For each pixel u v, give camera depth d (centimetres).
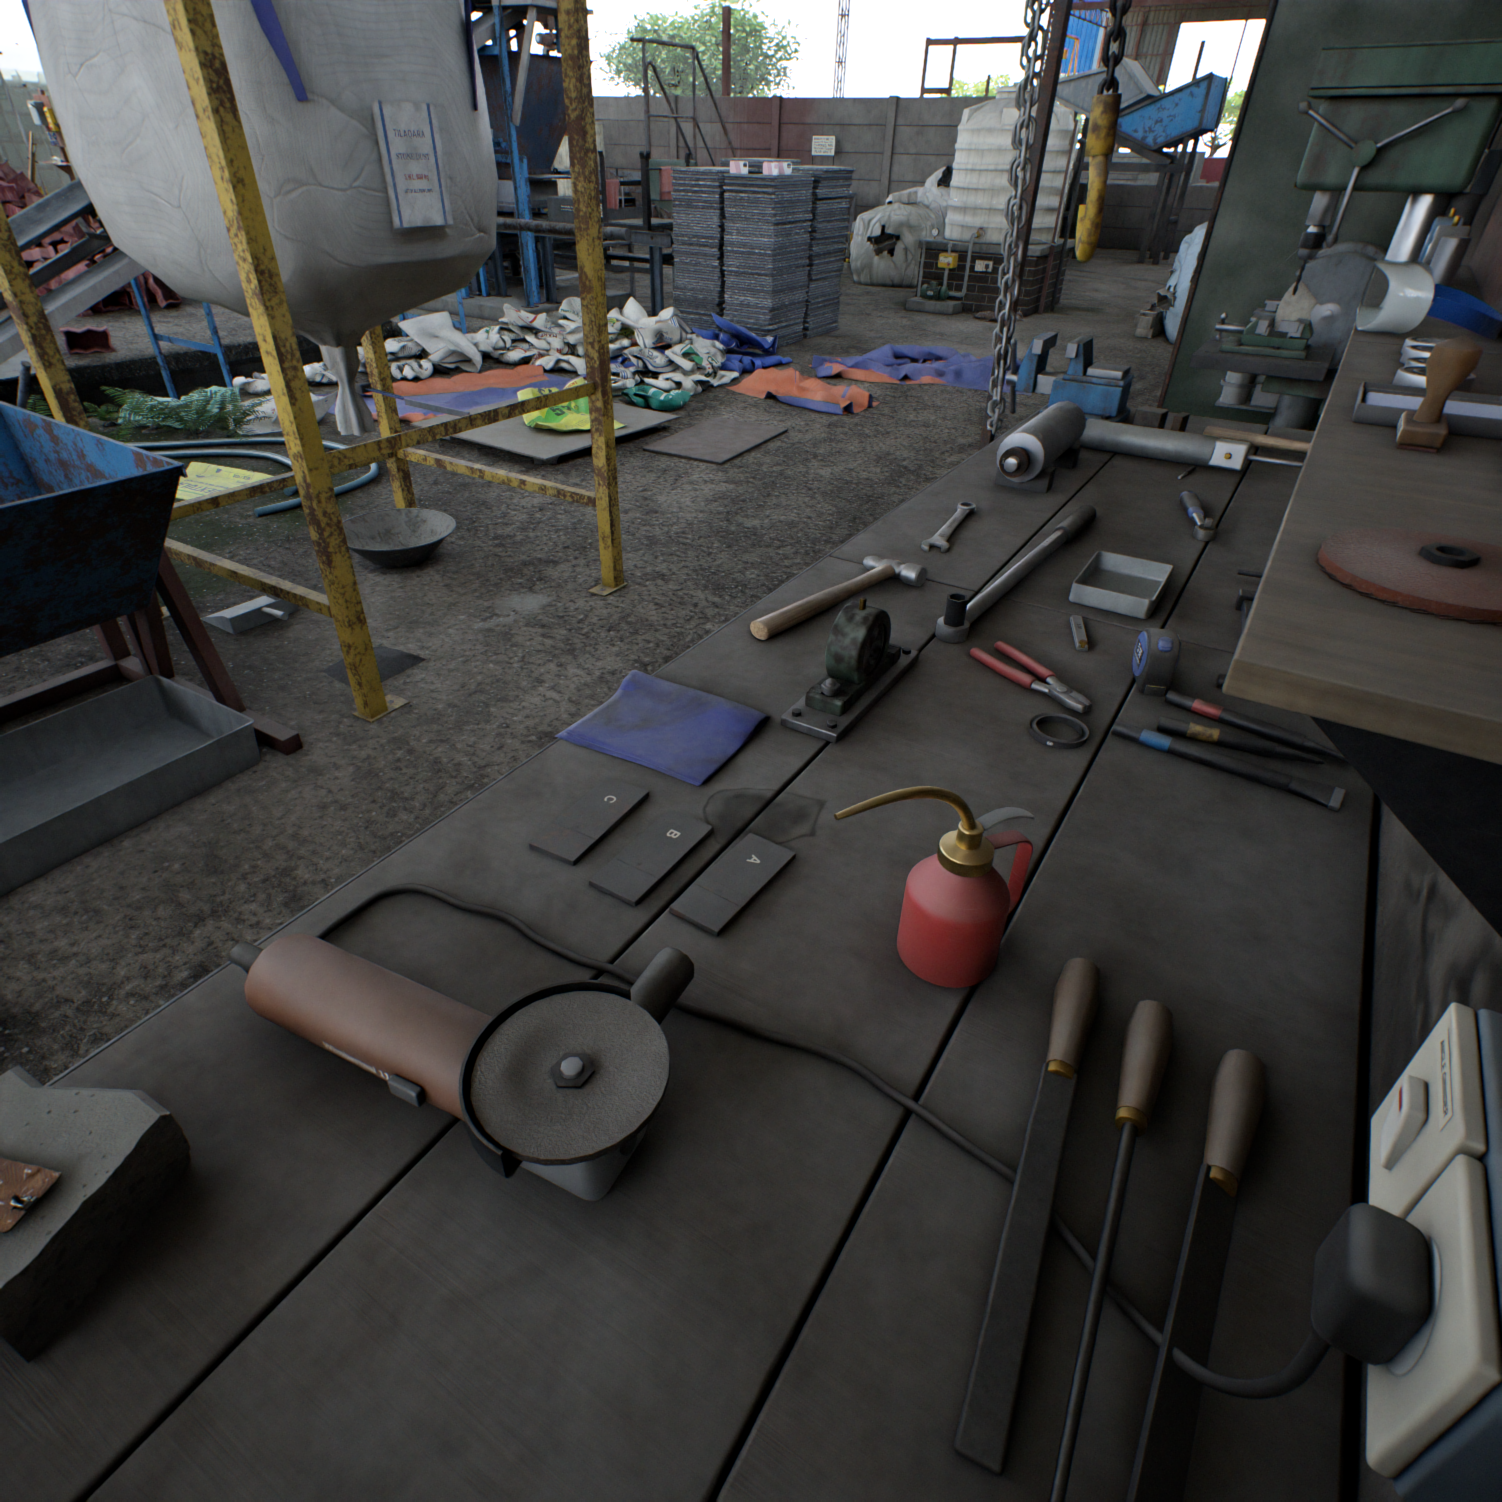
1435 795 43.0
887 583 132.0
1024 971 70.2
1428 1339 31.4
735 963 70.2
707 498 429.2
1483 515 58.2
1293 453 192.6
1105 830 85.0
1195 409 318.5
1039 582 133.4
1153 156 1263.9
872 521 407.7
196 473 438.8
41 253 808.7
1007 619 122.7
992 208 875.7
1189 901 77.2
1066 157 870.1
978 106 861.5
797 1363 47.5
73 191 555.0
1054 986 69.0
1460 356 67.7
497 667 288.0
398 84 224.3
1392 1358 33.6
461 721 260.9
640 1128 49.8
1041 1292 50.7
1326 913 76.4
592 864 79.4
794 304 748.1
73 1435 44.6
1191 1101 61.0
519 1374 46.8
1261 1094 58.8
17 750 230.2
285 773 238.0
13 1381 46.4
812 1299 50.4
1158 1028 62.5
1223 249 293.7
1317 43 261.4
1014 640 117.5
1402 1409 31.6
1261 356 226.6
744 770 91.8
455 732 256.1
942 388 633.8
